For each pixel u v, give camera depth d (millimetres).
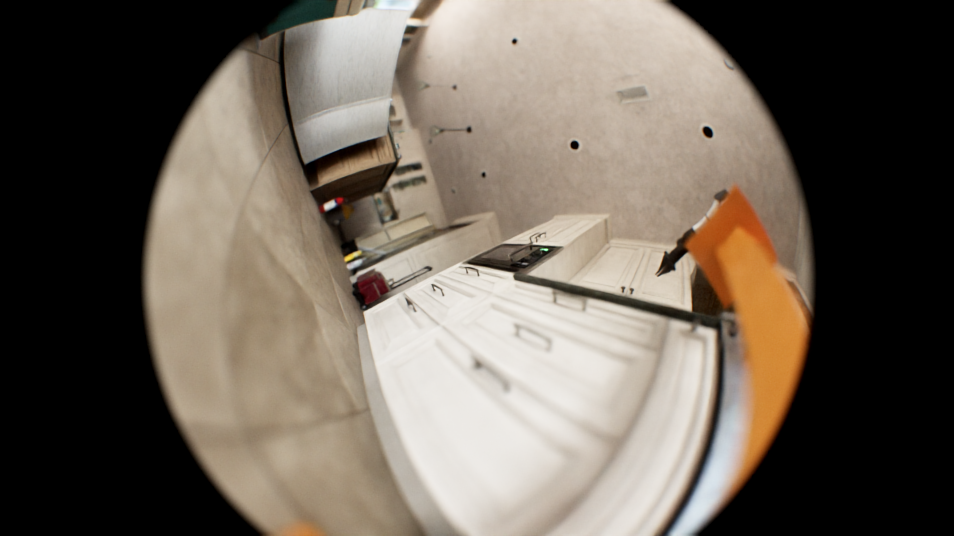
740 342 153
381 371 605
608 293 605
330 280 1000
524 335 606
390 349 719
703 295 661
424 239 3021
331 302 816
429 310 956
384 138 1420
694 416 151
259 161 260
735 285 118
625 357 389
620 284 1117
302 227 719
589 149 1494
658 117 754
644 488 99
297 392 215
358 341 976
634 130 1020
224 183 108
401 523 136
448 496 207
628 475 143
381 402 547
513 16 770
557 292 689
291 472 71
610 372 370
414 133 3707
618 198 1527
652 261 1188
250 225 229
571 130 1512
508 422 355
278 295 310
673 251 567
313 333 439
